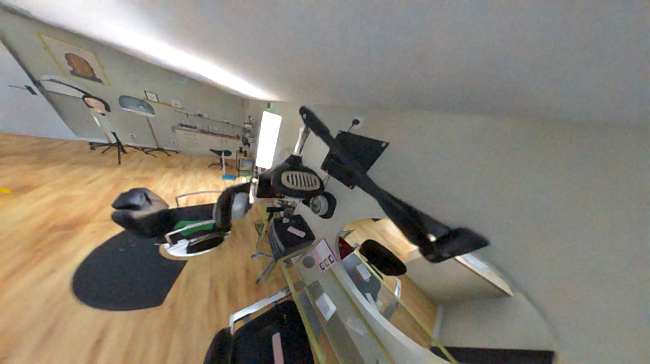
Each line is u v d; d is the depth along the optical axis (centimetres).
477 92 30.1
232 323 67.6
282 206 139.2
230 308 104.9
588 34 14.9
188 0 32.1
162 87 249.6
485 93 29.6
